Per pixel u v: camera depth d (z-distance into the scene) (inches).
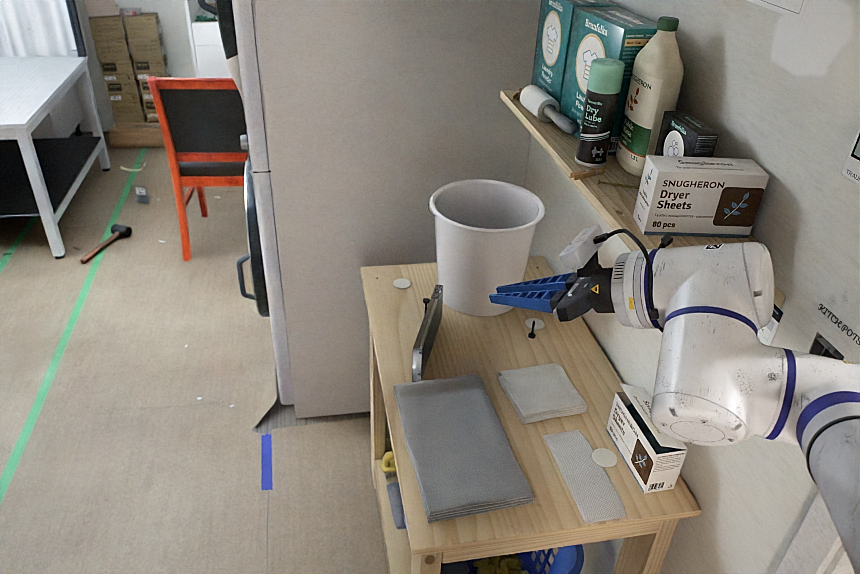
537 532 45.36
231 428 95.14
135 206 151.26
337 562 77.92
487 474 48.43
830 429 23.45
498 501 46.42
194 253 134.97
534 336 63.41
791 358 27.18
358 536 80.99
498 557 71.04
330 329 89.49
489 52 72.79
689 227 39.83
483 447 50.62
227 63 71.94
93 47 177.02
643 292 31.21
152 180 163.06
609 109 46.27
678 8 46.85
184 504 83.91
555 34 55.91
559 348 62.37
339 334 90.21
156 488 85.81
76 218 145.63
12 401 97.93
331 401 96.56
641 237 39.85
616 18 48.30
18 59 149.00
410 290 69.64
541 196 77.27
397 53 71.12
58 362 105.57
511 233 60.51
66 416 95.82
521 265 64.18
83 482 86.11
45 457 89.32
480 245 60.96
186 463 89.47
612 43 46.88
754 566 42.55
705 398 26.58
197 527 81.16
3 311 116.34
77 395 99.52
